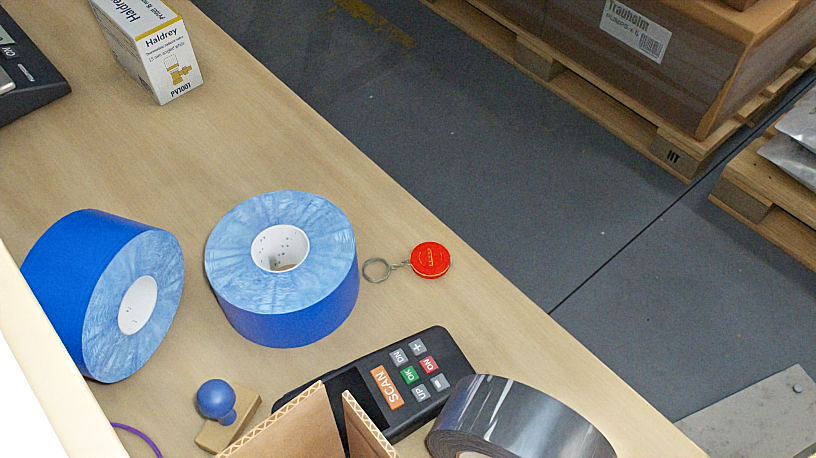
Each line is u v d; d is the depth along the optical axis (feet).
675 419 4.973
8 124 2.611
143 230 1.837
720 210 6.090
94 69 2.793
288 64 7.215
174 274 2.044
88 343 1.727
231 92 2.715
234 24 7.600
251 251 2.012
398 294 2.176
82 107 2.665
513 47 7.269
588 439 1.505
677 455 1.879
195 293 2.177
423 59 7.264
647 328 5.404
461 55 7.302
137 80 2.715
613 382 2.003
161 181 2.447
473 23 7.503
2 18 2.851
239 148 2.541
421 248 2.243
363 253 2.268
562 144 6.552
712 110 5.640
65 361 0.536
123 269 1.785
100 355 1.791
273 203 2.117
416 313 2.136
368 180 2.451
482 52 7.331
